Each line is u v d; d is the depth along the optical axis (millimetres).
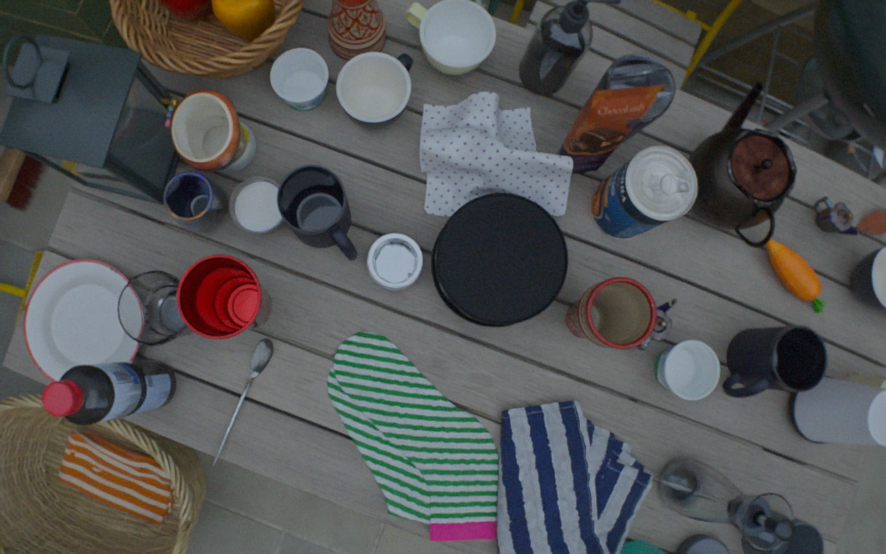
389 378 684
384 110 709
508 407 689
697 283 702
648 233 706
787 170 610
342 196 670
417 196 708
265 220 677
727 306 700
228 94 718
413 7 667
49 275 679
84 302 692
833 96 807
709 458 685
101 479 1365
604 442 667
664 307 665
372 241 704
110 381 521
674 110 719
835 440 621
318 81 718
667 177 600
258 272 700
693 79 1323
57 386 472
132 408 576
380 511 678
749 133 609
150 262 700
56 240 702
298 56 689
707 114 719
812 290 665
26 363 690
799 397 667
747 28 1221
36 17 1023
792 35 1173
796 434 687
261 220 677
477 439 681
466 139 649
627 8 1024
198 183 686
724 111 720
